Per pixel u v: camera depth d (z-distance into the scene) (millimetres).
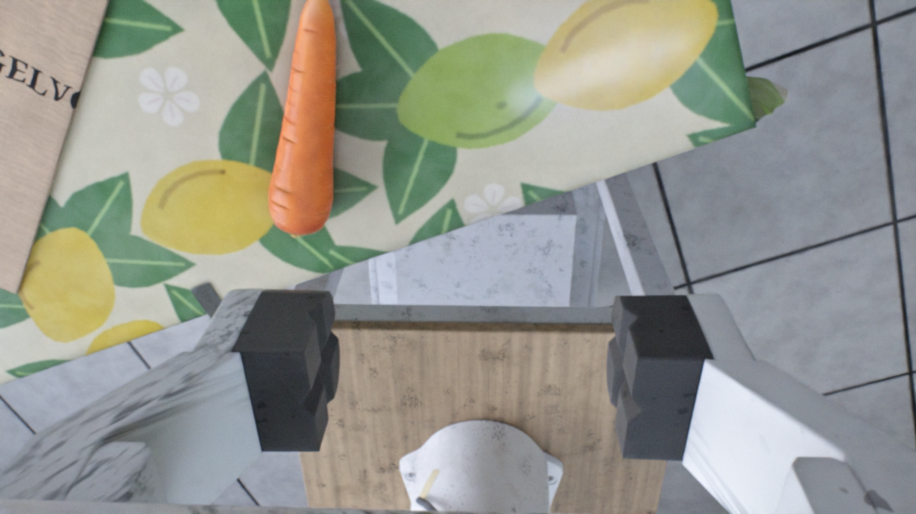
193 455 86
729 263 1405
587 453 791
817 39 1176
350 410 772
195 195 532
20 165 520
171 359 87
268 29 466
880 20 1157
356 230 542
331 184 496
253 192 529
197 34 470
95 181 529
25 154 516
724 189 1323
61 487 68
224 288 575
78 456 71
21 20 465
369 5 456
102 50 478
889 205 1326
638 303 97
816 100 1229
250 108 495
